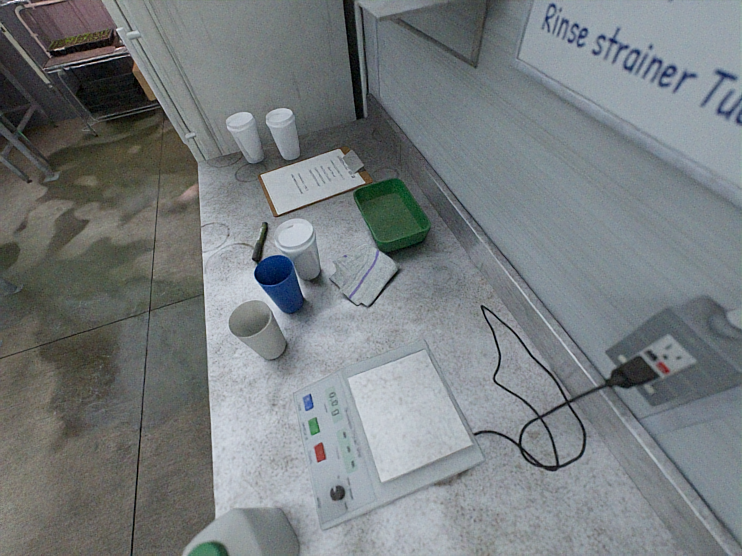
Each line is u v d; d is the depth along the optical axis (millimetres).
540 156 484
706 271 324
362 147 1067
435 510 485
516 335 633
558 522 465
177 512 1279
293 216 898
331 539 476
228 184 1012
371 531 477
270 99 1109
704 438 382
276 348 623
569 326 543
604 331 475
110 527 1269
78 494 1346
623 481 486
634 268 397
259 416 588
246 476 534
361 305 709
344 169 998
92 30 3012
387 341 653
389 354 582
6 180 2843
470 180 693
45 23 2883
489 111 561
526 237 576
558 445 521
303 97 1139
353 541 472
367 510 457
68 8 2862
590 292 476
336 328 681
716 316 307
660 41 291
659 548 440
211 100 1052
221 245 856
